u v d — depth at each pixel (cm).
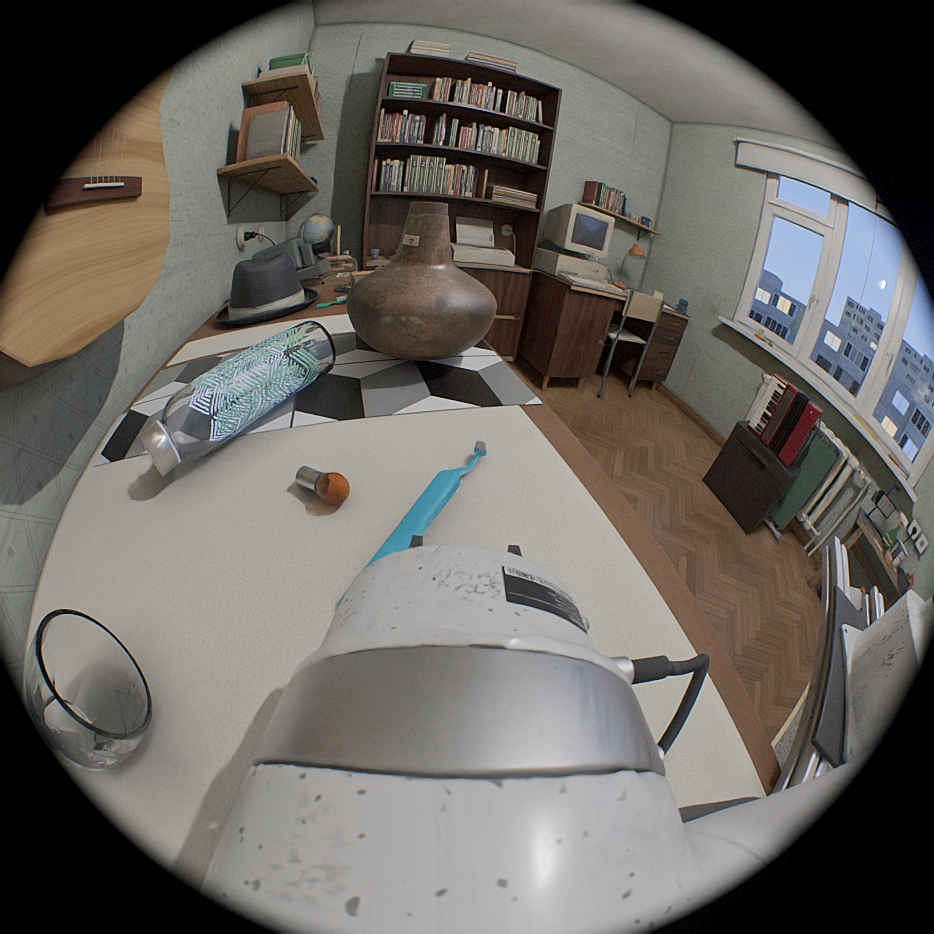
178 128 17.5
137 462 21.8
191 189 34.6
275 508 21.2
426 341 33.1
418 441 28.6
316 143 108.0
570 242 160.5
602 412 202.5
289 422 28.5
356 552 19.8
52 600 8.9
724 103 53.5
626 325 221.7
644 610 18.3
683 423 213.3
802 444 98.9
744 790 7.1
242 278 45.9
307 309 57.2
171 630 12.7
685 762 10.2
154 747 6.9
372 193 125.1
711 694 13.3
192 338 46.3
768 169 71.6
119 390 29.2
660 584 19.9
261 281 47.5
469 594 7.1
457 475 23.0
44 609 7.8
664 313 189.2
